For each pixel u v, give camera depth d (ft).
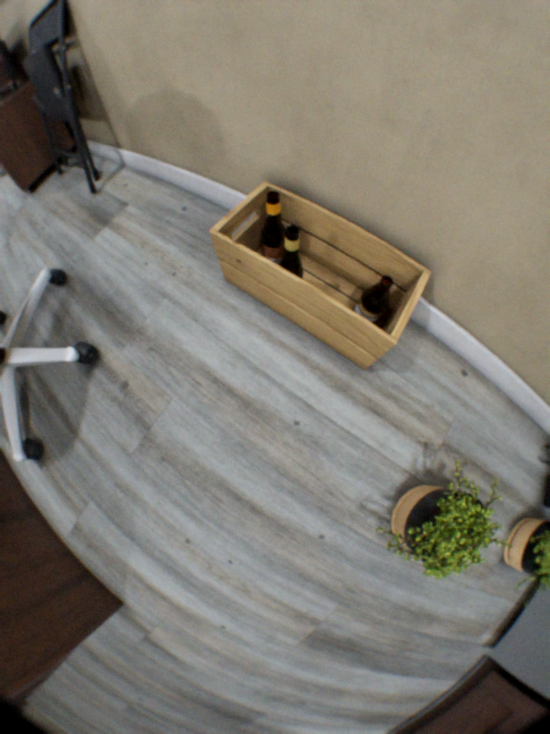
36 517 1.549
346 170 1.490
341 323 1.713
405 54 0.657
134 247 2.478
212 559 1.670
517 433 1.952
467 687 0.828
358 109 1.069
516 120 0.601
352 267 2.134
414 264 1.679
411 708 0.898
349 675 1.244
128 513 1.747
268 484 1.868
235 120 1.563
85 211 2.689
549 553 1.072
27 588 0.820
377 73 0.823
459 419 2.008
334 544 1.725
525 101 0.494
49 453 1.843
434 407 2.041
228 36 0.904
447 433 1.975
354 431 1.989
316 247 2.200
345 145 1.328
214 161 2.107
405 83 0.797
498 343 1.763
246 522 1.775
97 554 1.597
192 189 2.637
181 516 1.769
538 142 0.601
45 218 2.711
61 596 1.022
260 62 1.035
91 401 2.011
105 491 1.788
